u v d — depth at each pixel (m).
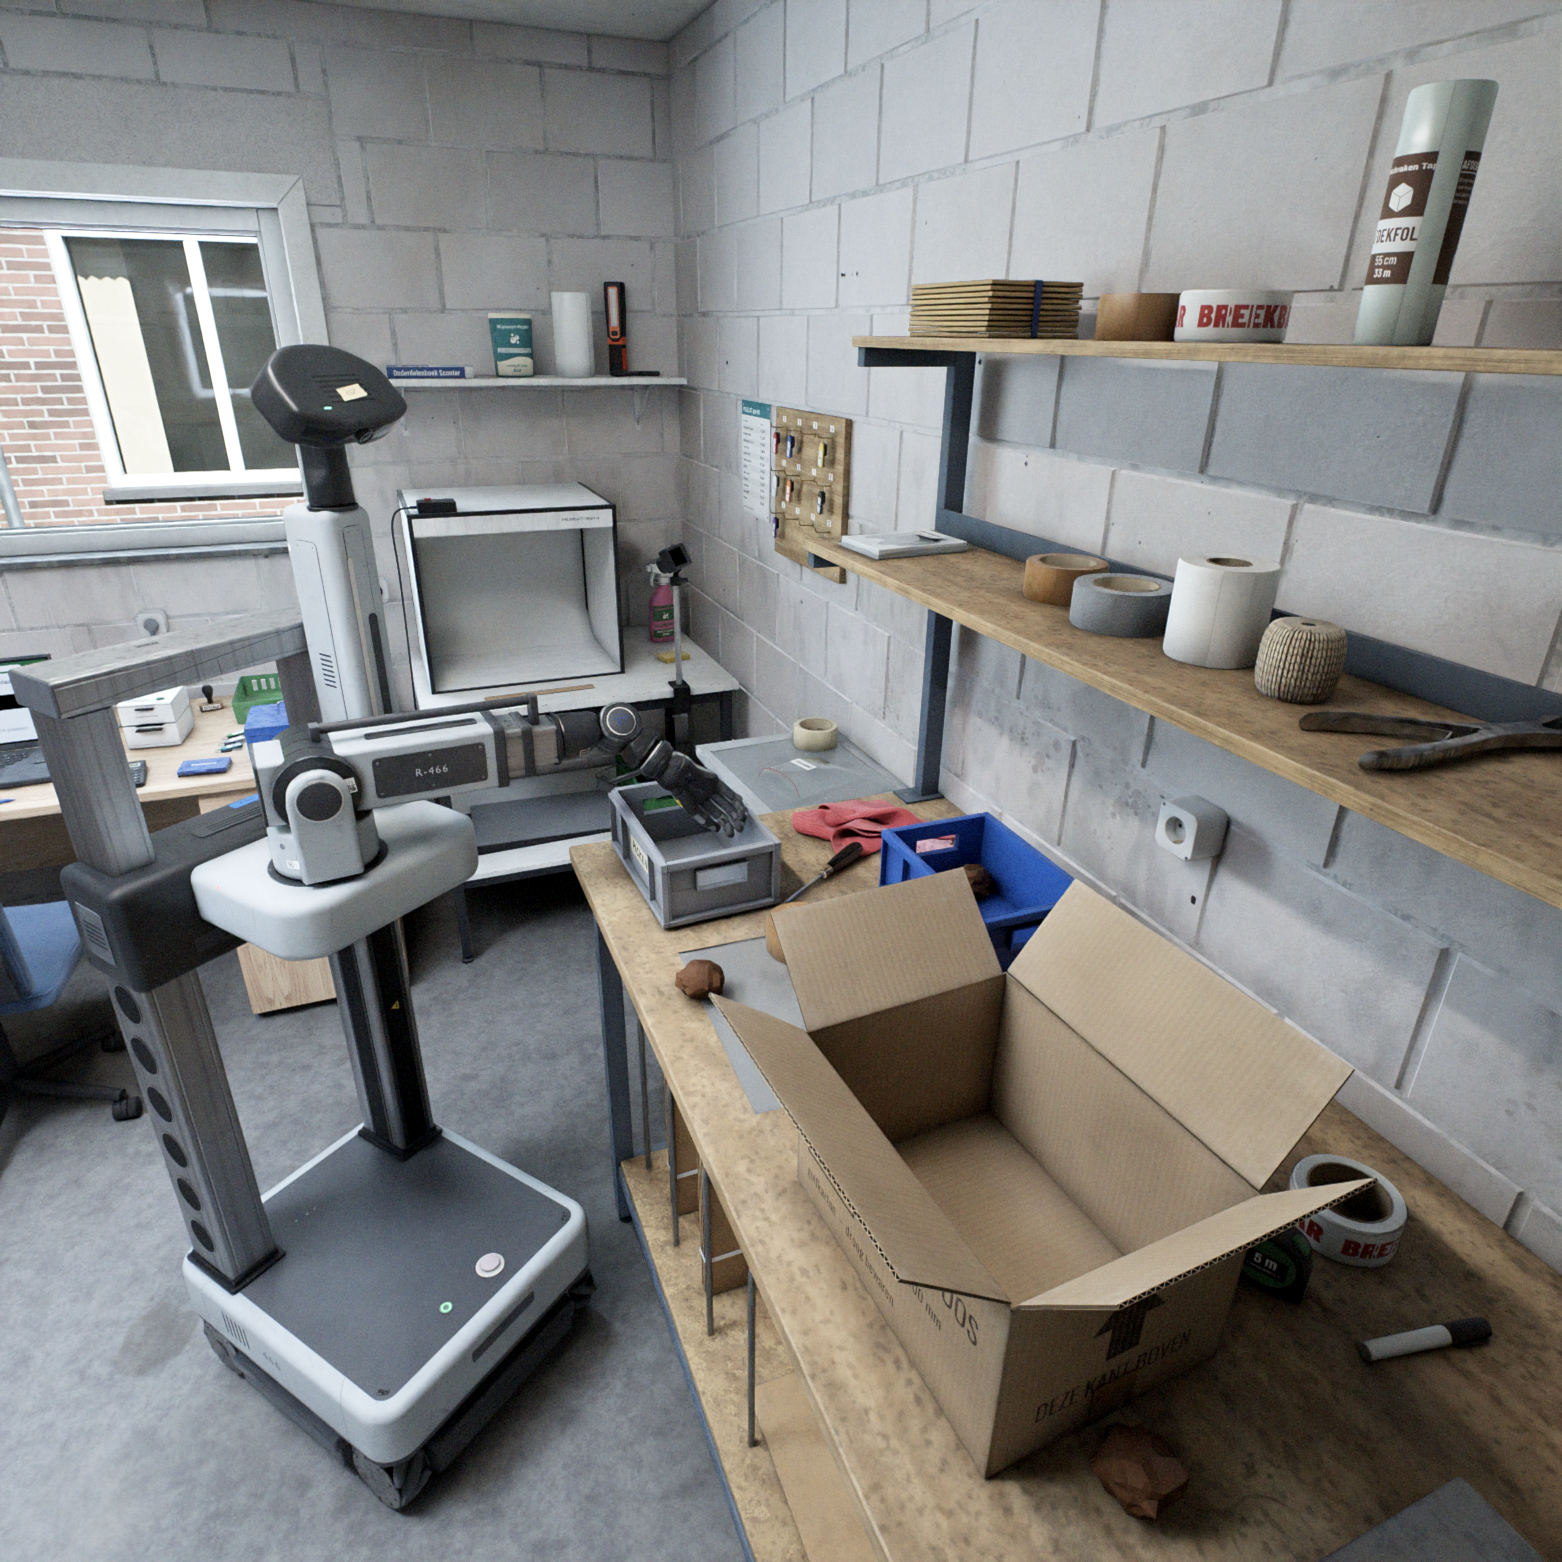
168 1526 1.586
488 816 3.235
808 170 2.166
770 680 2.847
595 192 2.937
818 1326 0.932
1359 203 1.036
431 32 2.642
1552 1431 0.850
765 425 2.593
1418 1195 1.083
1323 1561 0.712
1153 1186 0.944
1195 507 1.298
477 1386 1.649
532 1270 1.723
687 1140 1.857
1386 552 1.062
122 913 1.334
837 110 2.010
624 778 1.584
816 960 1.044
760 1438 1.542
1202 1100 0.889
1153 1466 0.767
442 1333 1.609
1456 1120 1.084
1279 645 0.950
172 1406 1.762
